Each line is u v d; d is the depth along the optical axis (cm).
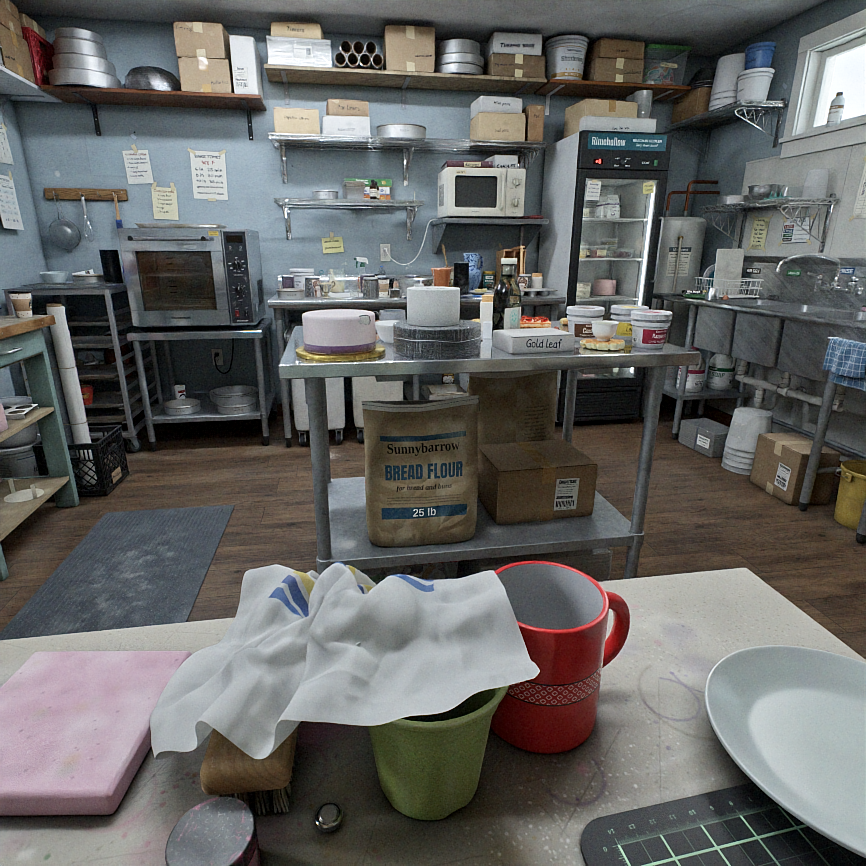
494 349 166.4
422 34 328.1
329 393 340.4
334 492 218.3
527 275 363.0
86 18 324.0
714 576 55.3
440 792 30.5
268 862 29.5
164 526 249.7
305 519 257.2
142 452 340.4
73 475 267.7
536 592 40.8
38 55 305.2
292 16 320.9
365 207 379.1
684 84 389.5
